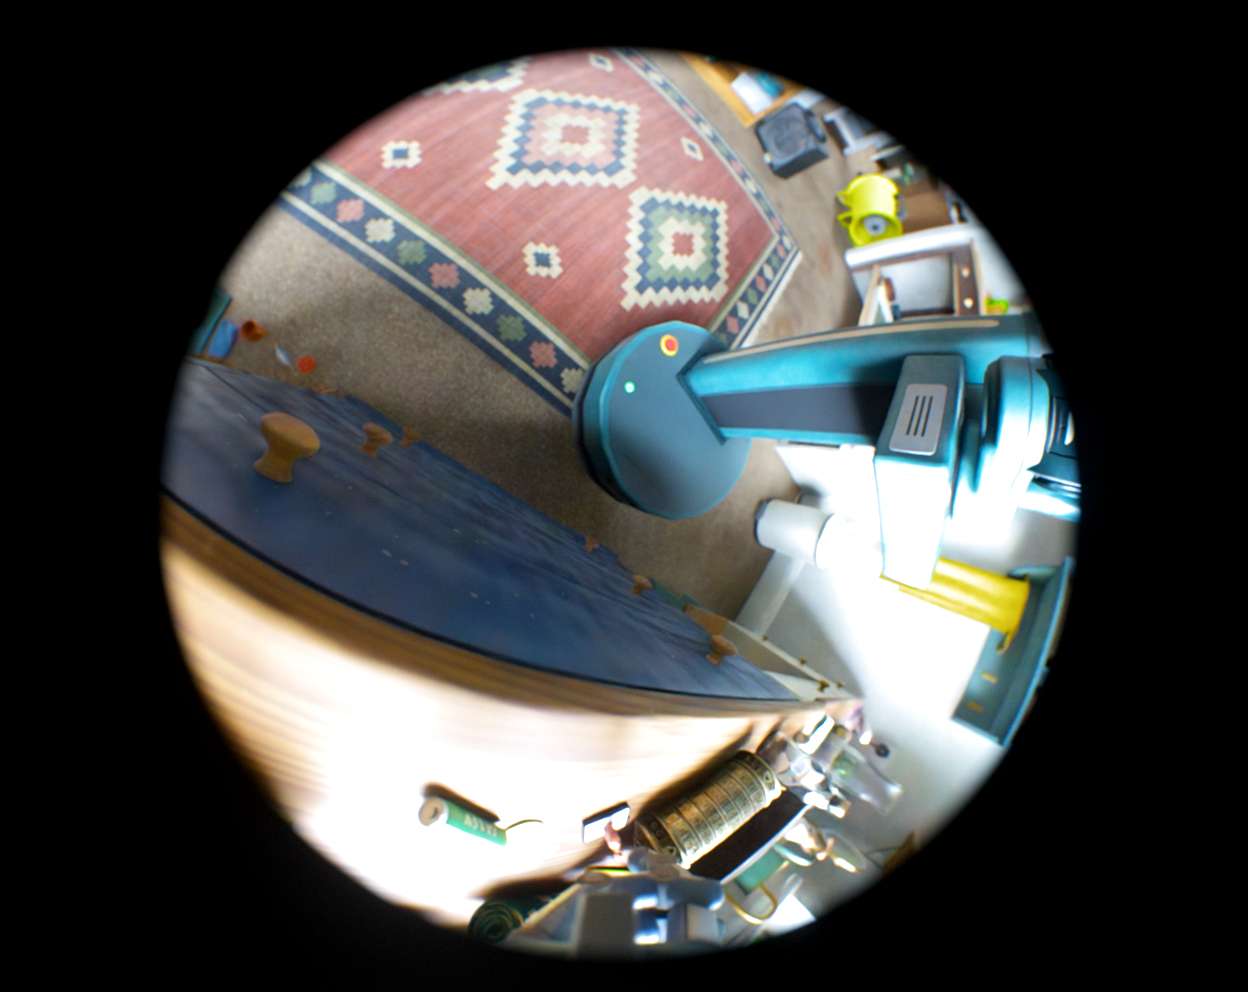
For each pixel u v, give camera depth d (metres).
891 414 0.258
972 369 0.218
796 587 1.356
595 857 0.154
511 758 0.093
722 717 0.167
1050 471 0.096
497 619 0.157
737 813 0.145
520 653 0.138
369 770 0.066
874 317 1.271
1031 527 0.606
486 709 0.084
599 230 0.719
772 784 0.159
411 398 0.626
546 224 0.649
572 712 0.103
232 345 0.354
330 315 0.475
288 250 0.362
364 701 0.064
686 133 0.726
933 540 0.254
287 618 0.052
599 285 0.769
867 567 1.133
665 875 0.072
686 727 0.145
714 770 0.192
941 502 0.214
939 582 0.793
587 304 0.769
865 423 0.420
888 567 0.361
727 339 1.039
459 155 0.473
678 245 0.849
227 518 0.065
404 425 0.633
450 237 0.552
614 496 0.836
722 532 1.264
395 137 0.370
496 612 0.164
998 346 0.176
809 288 1.248
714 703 0.174
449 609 0.135
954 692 0.630
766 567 1.517
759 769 0.169
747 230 0.972
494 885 0.112
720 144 0.802
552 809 0.113
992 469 0.149
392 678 0.067
